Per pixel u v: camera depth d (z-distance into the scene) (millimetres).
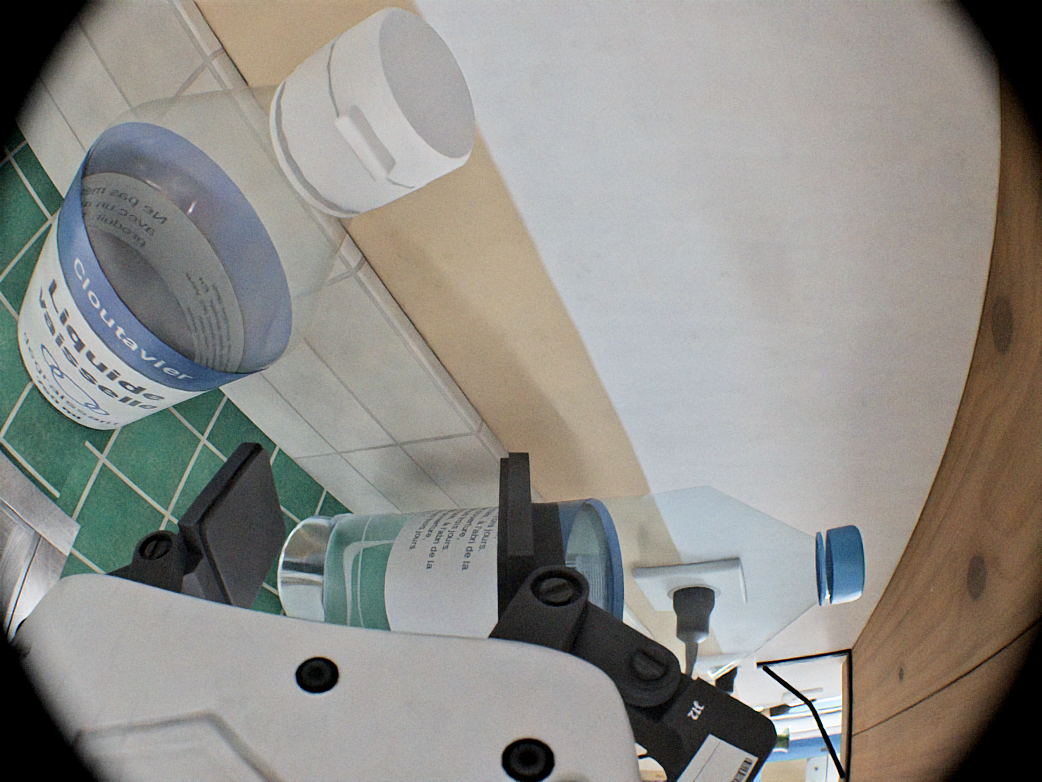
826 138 125
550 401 241
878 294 160
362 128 65
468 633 215
